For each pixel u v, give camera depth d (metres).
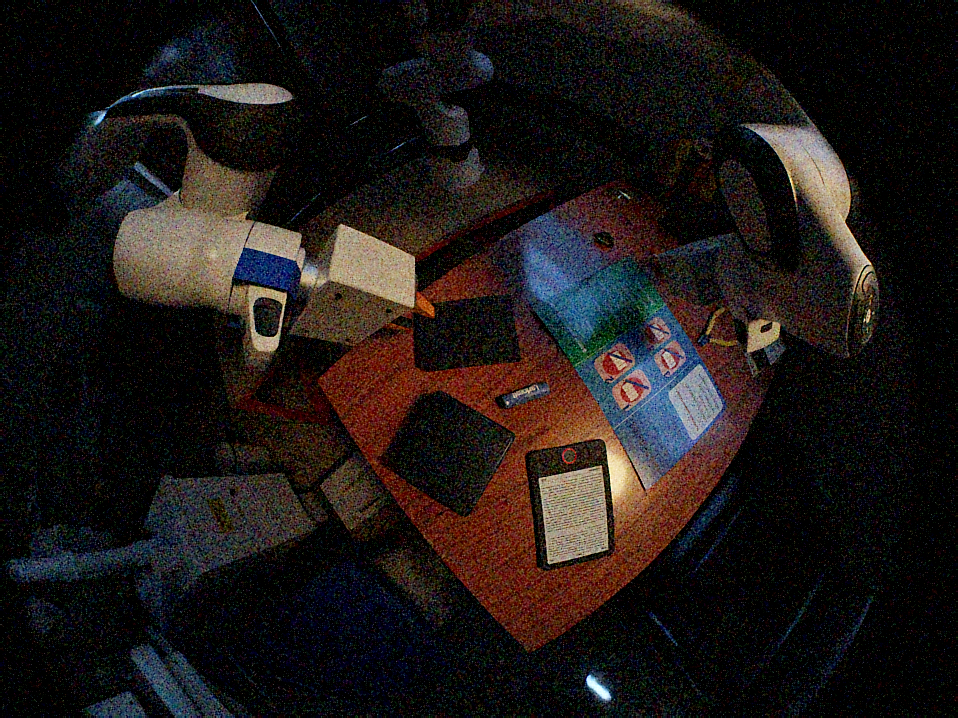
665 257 0.231
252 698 0.310
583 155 0.518
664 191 0.354
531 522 0.339
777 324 0.129
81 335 0.420
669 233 0.350
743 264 0.113
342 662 0.557
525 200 0.553
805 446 0.334
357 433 0.386
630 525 0.317
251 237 0.140
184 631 1.006
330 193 1.226
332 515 1.137
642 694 0.769
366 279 0.199
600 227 0.373
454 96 0.500
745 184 0.051
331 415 1.062
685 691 0.686
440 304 0.376
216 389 1.363
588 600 0.311
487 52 0.300
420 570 0.833
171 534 0.373
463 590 1.021
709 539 0.449
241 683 0.498
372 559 0.854
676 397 0.324
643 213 0.364
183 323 0.825
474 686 0.949
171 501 0.382
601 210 0.377
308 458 1.199
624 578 0.306
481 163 0.578
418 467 0.317
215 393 1.361
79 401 0.447
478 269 0.392
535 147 0.623
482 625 0.998
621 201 0.374
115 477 1.029
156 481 1.260
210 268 0.128
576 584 0.318
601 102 0.297
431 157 0.489
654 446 0.321
